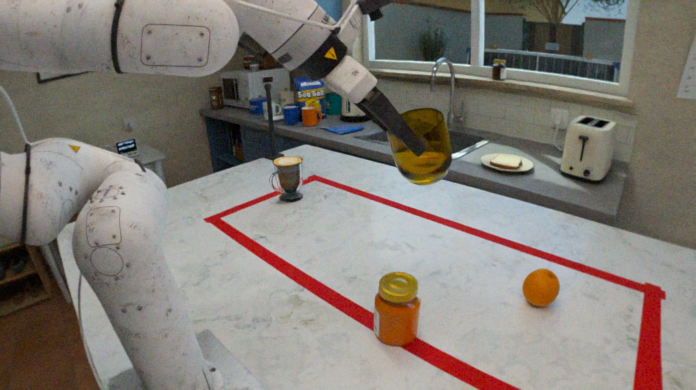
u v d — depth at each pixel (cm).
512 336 52.8
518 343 51.2
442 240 82.5
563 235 79.9
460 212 95.0
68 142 36.7
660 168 117.3
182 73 28.1
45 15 24.5
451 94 173.8
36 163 29.1
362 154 155.6
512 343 51.4
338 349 53.8
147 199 35.5
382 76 214.3
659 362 42.0
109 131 227.8
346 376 48.7
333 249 81.4
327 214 97.7
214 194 113.4
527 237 80.7
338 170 129.1
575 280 63.6
